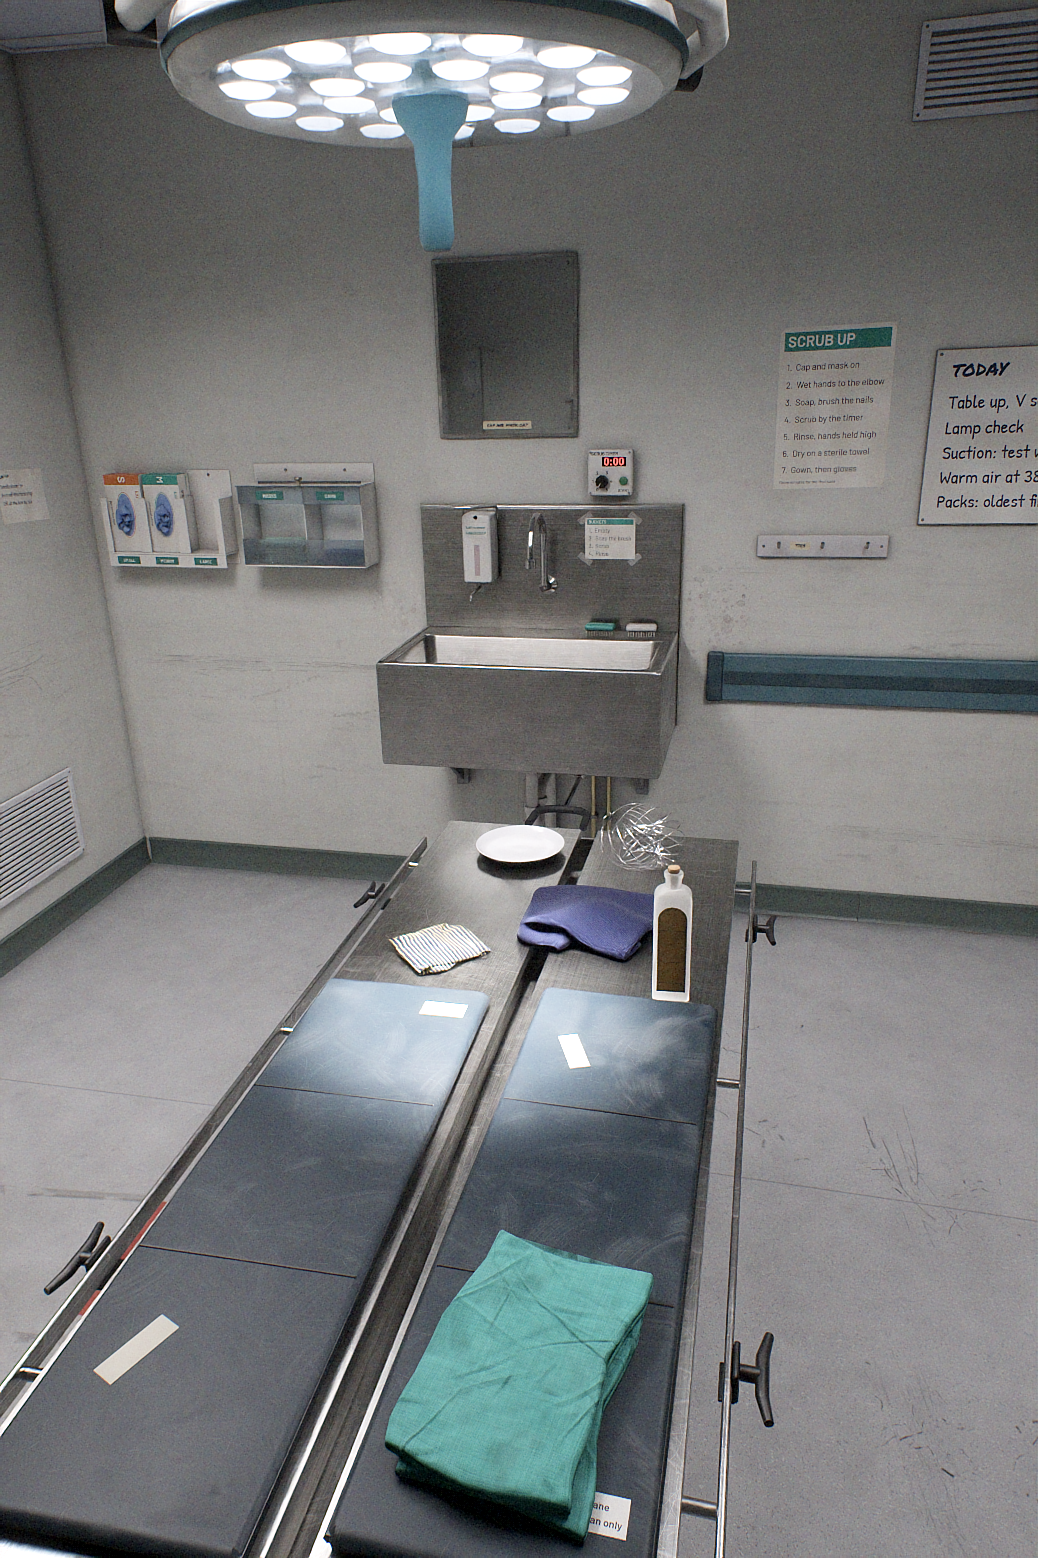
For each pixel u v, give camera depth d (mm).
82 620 3571
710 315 2962
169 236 3222
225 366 3318
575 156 2906
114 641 3742
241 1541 816
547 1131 1227
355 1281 1036
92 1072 2803
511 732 2977
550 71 1007
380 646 3522
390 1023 1439
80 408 3473
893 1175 2377
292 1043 1402
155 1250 1078
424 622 3458
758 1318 2031
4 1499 850
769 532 3122
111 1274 1124
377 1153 1200
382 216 3067
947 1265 2142
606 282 2993
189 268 3241
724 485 3106
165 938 3464
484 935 1704
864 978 3136
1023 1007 2981
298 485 3254
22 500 3261
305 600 3526
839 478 3029
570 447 3166
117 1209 2339
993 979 3118
